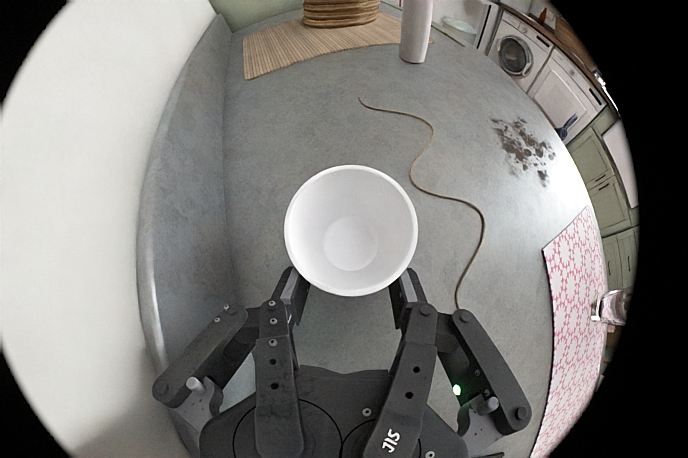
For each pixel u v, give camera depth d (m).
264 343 0.059
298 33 0.271
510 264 0.111
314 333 0.139
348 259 0.143
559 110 0.431
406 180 0.153
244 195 0.185
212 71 0.216
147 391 0.055
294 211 0.104
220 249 0.156
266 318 0.076
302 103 0.204
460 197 0.138
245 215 0.179
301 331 0.141
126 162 0.090
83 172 0.056
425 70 0.184
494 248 0.119
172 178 0.116
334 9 0.211
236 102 0.237
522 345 0.084
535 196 0.113
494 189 0.130
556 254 0.089
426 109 0.167
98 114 0.062
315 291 0.148
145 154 0.109
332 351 0.132
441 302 0.122
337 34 0.242
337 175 0.106
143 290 0.077
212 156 0.182
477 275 0.119
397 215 0.102
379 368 0.120
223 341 0.066
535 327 0.083
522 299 0.098
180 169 0.127
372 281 0.092
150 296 0.076
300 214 0.111
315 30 0.263
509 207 0.122
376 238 0.140
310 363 0.132
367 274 0.111
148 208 0.092
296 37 0.265
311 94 0.206
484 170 0.137
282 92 0.219
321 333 0.138
